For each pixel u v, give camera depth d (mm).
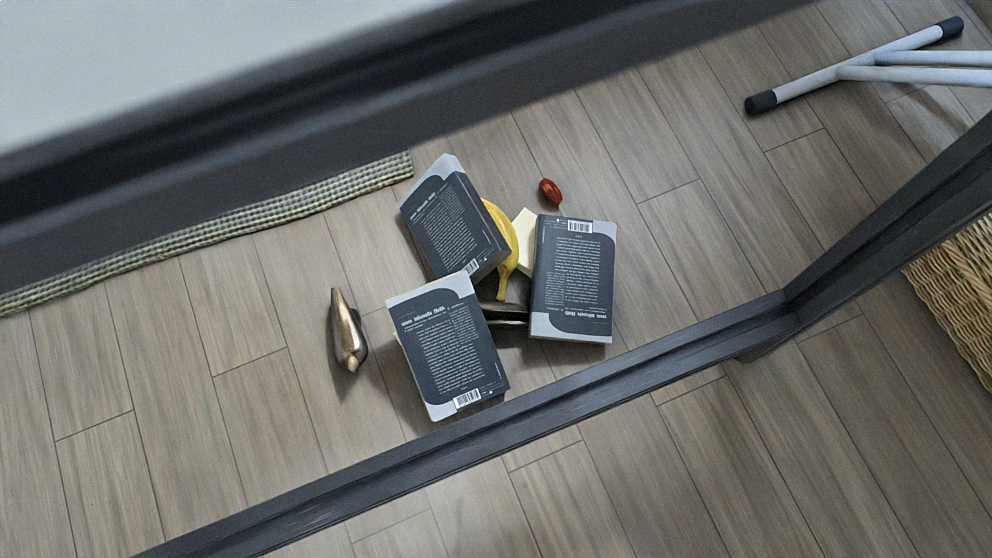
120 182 102
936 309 937
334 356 945
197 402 926
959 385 924
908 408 914
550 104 1074
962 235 995
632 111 1068
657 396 922
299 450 903
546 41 110
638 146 1048
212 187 108
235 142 104
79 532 872
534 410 707
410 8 76
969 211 462
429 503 880
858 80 1027
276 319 963
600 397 701
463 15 95
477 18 111
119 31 64
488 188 1027
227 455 902
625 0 112
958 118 1059
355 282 980
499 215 941
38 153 87
